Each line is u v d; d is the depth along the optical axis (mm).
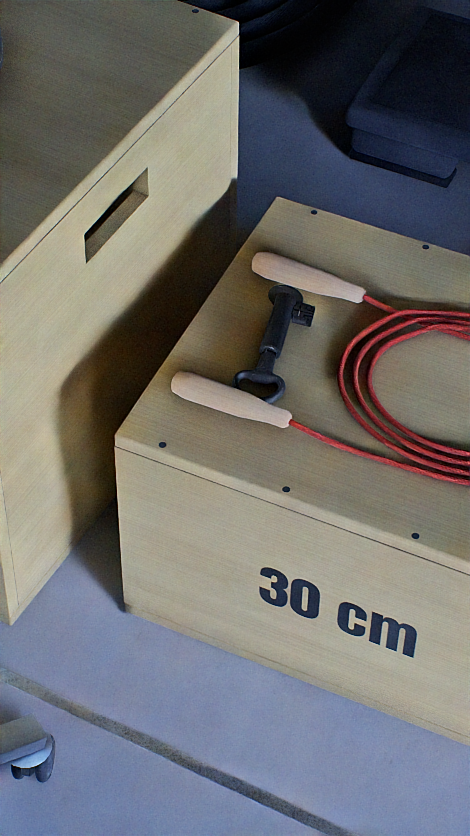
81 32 1851
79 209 1704
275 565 1774
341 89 2599
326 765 1834
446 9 2737
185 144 1864
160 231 1894
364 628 1782
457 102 2421
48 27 1856
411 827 1787
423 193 2444
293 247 1925
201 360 1809
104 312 1846
